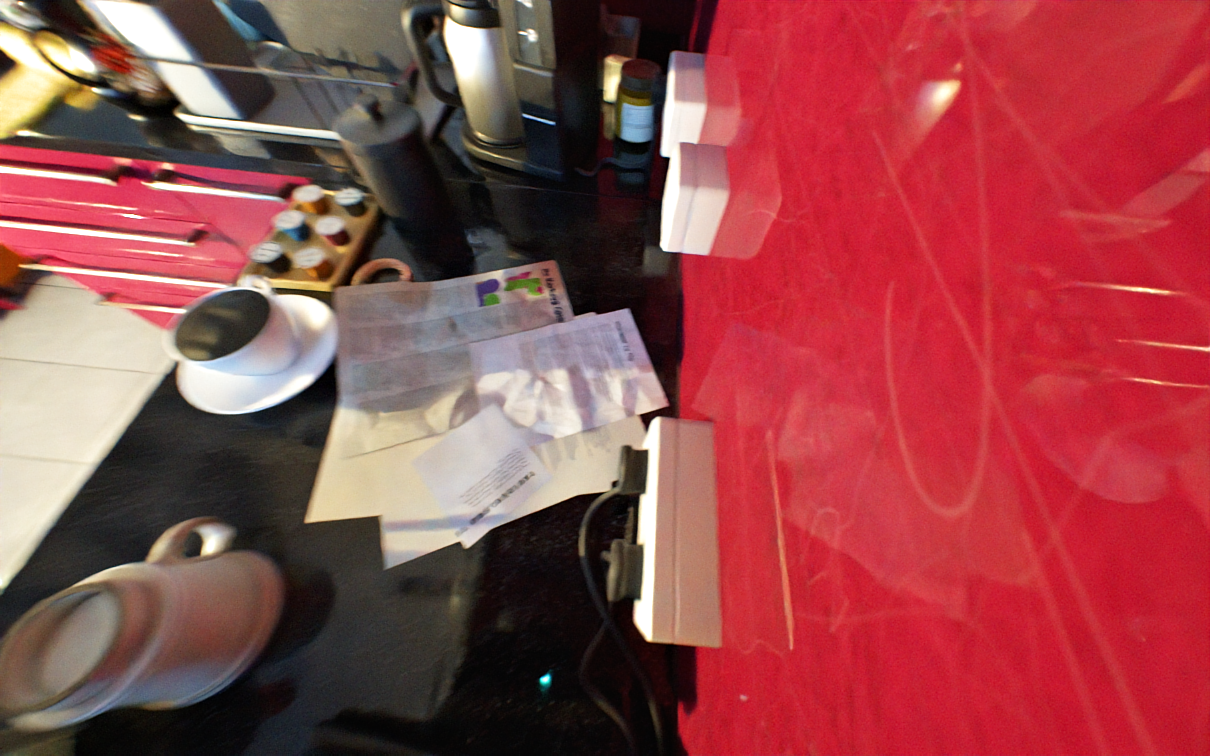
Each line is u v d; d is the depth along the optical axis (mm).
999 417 73
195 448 380
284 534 349
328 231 487
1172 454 50
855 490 113
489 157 606
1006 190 76
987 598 72
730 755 187
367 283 492
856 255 124
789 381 164
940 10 99
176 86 588
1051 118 69
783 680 144
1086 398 60
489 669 311
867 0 133
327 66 589
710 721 221
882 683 95
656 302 505
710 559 237
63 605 238
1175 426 50
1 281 1474
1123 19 60
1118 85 60
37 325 1425
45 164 669
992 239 78
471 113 577
